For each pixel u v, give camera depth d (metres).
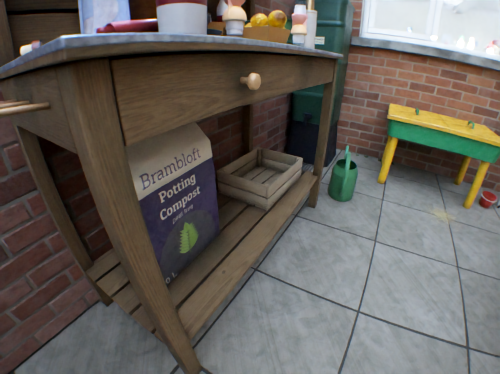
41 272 0.595
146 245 0.336
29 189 0.529
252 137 1.452
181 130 0.645
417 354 0.653
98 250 0.782
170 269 0.662
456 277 0.926
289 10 1.502
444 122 1.389
